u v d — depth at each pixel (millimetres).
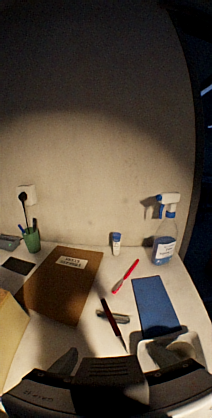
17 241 519
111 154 454
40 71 328
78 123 420
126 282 375
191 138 405
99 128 424
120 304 300
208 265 1154
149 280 373
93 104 392
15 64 292
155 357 78
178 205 499
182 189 476
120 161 461
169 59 282
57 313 249
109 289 351
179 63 283
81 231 568
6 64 281
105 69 332
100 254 484
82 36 251
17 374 79
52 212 548
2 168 491
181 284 341
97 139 438
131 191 495
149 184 481
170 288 335
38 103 389
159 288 338
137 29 218
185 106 361
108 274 410
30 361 122
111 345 191
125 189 494
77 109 400
